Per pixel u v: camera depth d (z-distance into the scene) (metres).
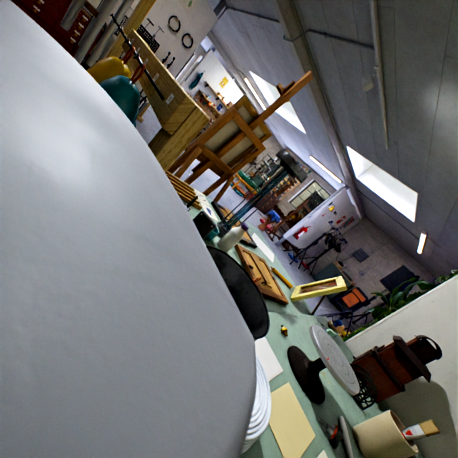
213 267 0.057
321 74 3.031
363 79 2.097
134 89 0.246
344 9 1.922
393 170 3.371
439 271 5.215
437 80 1.702
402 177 3.304
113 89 0.235
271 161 10.379
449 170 2.343
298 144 7.701
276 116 7.279
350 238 7.364
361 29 1.930
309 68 3.048
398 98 2.178
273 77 4.712
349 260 7.179
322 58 2.731
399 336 1.037
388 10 1.611
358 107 2.881
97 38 3.211
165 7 3.589
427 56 1.627
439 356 0.867
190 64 9.303
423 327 1.051
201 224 0.666
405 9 1.510
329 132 4.045
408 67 1.827
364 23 1.860
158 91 0.264
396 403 1.026
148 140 4.005
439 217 3.279
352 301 6.531
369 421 0.603
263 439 0.374
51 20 2.926
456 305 1.011
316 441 0.472
